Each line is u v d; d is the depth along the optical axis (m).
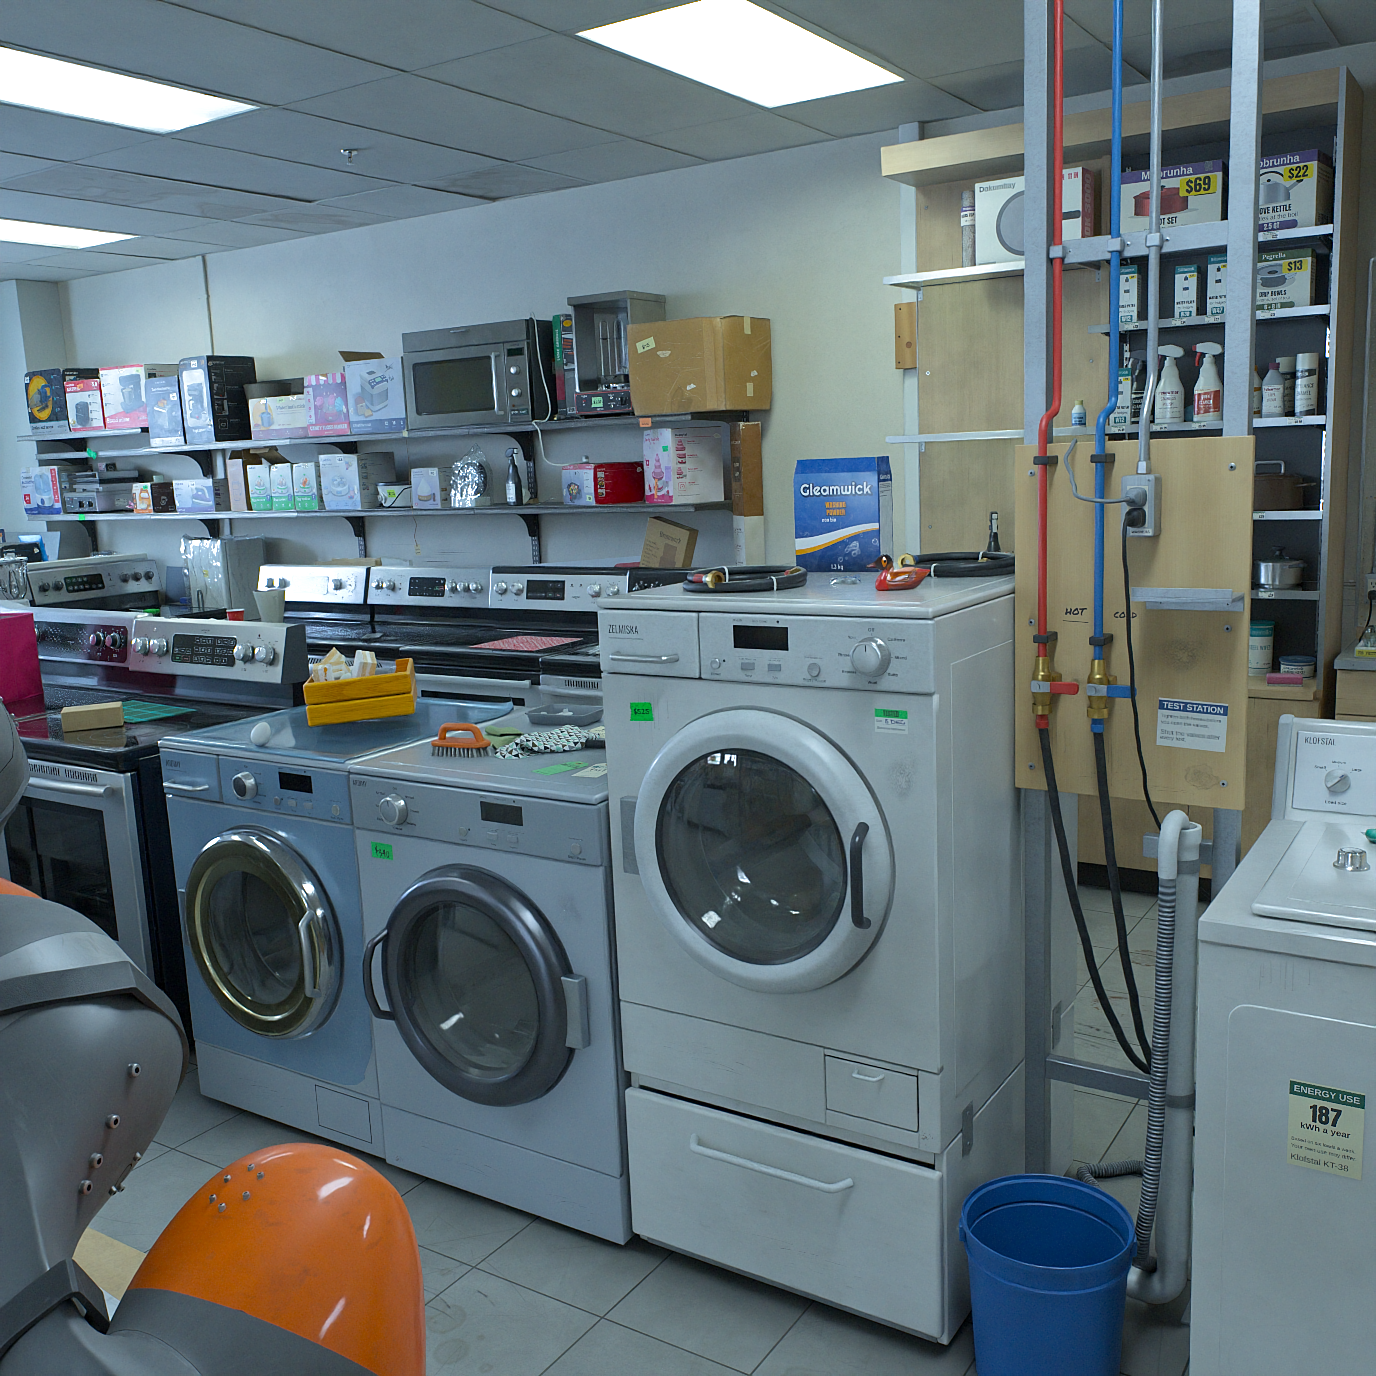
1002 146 4.630
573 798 2.620
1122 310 4.572
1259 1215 2.022
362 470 6.603
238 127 4.789
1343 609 4.659
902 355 5.289
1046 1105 2.619
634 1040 2.669
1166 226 4.414
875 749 2.258
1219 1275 2.074
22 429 8.320
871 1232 2.424
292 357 7.298
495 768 2.855
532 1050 2.747
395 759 2.985
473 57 4.074
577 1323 2.554
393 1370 0.578
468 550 6.835
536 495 6.514
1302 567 4.527
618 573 5.408
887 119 5.093
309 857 3.105
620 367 5.944
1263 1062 1.980
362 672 3.295
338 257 6.985
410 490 6.481
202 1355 0.537
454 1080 2.875
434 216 6.586
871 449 5.527
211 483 7.212
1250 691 4.431
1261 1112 1.994
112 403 7.554
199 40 3.812
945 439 4.917
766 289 5.665
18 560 6.451
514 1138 2.877
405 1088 3.042
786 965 2.376
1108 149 4.600
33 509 8.157
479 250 6.469
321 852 3.079
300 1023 3.147
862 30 3.984
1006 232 4.755
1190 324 4.390
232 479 7.109
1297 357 4.310
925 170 4.819
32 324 8.207
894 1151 2.401
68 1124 0.594
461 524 6.831
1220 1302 2.080
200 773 3.268
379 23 3.734
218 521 7.869
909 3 3.758
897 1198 2.381
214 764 3.232
